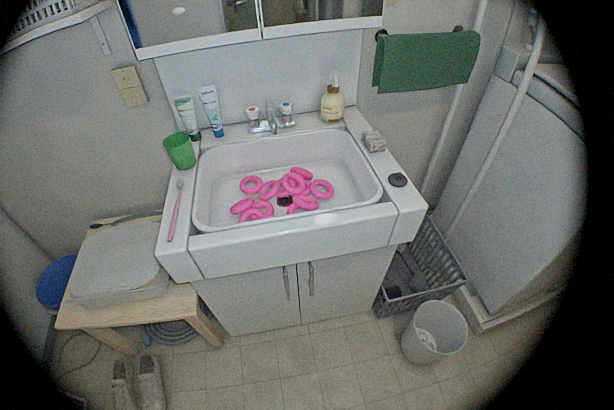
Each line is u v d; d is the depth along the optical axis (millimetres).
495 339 994
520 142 771
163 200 1107
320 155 885
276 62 773
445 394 883
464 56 772
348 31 740
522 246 809
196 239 563
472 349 986
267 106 752
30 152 851
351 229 584
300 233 565
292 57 770
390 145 1090
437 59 770
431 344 1007
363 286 910
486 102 885
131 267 780
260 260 614
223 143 816
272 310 932
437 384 916
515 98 661
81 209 1070
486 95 878
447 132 1010
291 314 986
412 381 939
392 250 766
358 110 891
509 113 692
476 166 991
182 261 571
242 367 1040
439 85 830
